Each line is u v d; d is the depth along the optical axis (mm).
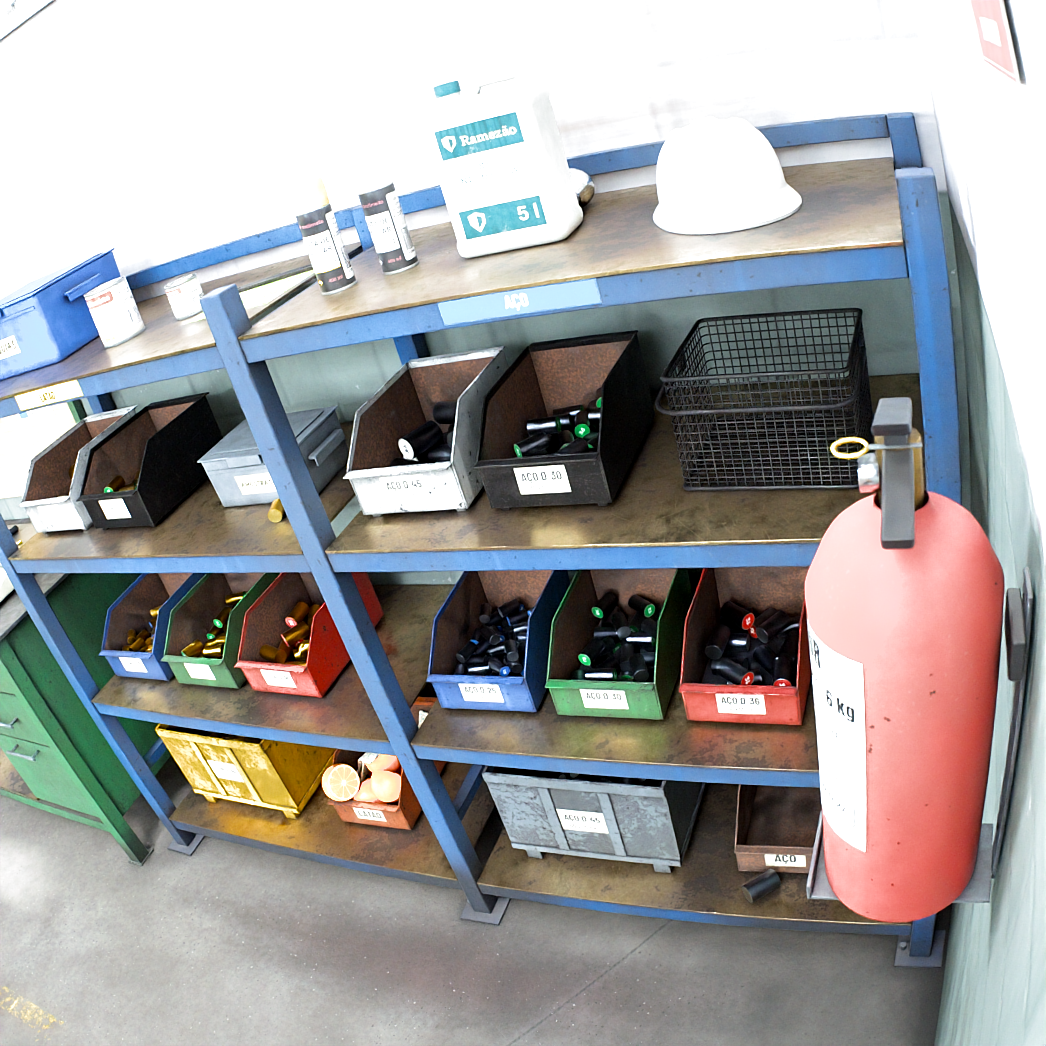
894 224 1050
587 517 1490
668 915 1922
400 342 1947
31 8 1773
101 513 2015
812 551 1280
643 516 1445
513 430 1660
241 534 1810
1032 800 571
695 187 1209
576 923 2096
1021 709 658
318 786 2556
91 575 2553
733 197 1198
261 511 1879
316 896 2378
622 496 1517
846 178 1319
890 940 1784
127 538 1976
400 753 1911
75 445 2300
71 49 1838
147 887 2545
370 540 1630
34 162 2080
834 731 695
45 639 2268
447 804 2011
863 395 1398
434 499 1618
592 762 1710
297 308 1486
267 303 1607
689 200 1228
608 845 2002
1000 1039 524
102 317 1734
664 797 1833
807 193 1281
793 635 1744
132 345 1701
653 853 1962
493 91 1275
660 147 1530
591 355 1693
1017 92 415
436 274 1401
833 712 684
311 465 1839
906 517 540
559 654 1821
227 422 2346
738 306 1685
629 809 1902
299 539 1650
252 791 2459
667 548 1372
